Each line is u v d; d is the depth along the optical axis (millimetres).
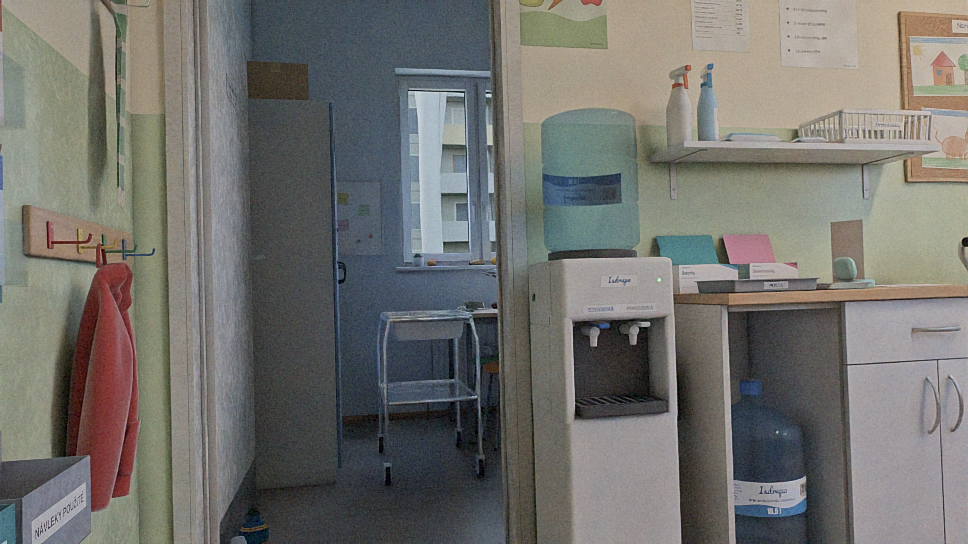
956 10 2463
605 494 1732
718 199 2249
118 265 1443
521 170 2100
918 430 1858
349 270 4694
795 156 2183
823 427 1900
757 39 2294
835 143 2082
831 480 1874
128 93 1866
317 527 2609
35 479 1135
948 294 1872
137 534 1849
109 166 1698
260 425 3143
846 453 1830
